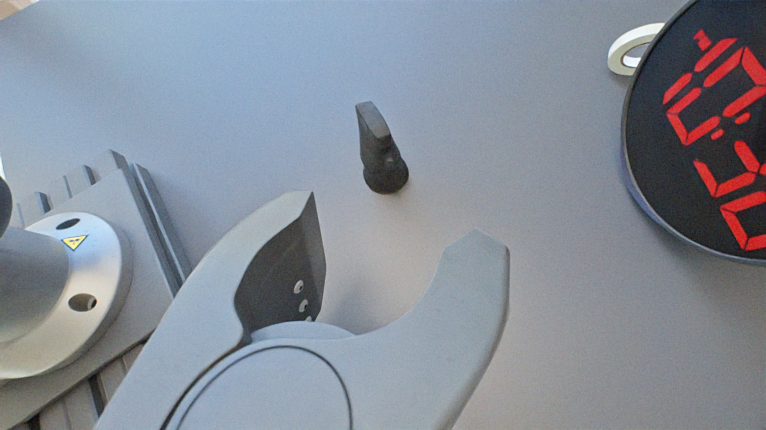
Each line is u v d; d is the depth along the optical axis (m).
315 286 0.155
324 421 0.066
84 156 0.307
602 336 0.205
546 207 0.239
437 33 0.313
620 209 0.232
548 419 0.192
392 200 0.255
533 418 0.193
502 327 0.087
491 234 0.236
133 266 0.208
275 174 0.275
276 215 0.123
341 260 0.242
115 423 0.065
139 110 0.320
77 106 0.332
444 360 0.076
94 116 0.324
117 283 0.195
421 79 0.295
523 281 0.222
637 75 0.214
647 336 0.202
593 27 0.294
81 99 0.335
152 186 0.278
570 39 0.292
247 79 0.319
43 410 0.188
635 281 0.214
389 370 0.074
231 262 0.098
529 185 0.246
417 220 0.246
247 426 0.065
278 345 0.078
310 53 0.322
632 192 0.229
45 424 0.185
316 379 0.072
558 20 0.302
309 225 0.140
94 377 0.197
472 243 0.117
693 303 0.205
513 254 0.229
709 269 0.212
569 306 0.213
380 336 0.080
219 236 0.260
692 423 0.184
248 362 0.075
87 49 0.363
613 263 0.219
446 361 0.076
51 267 0.178
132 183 0.252
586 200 0.237
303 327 0.095
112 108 0.325
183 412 0.067
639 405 0.190
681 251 0.217
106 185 0.234
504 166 0.254
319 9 0.344
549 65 0.285
